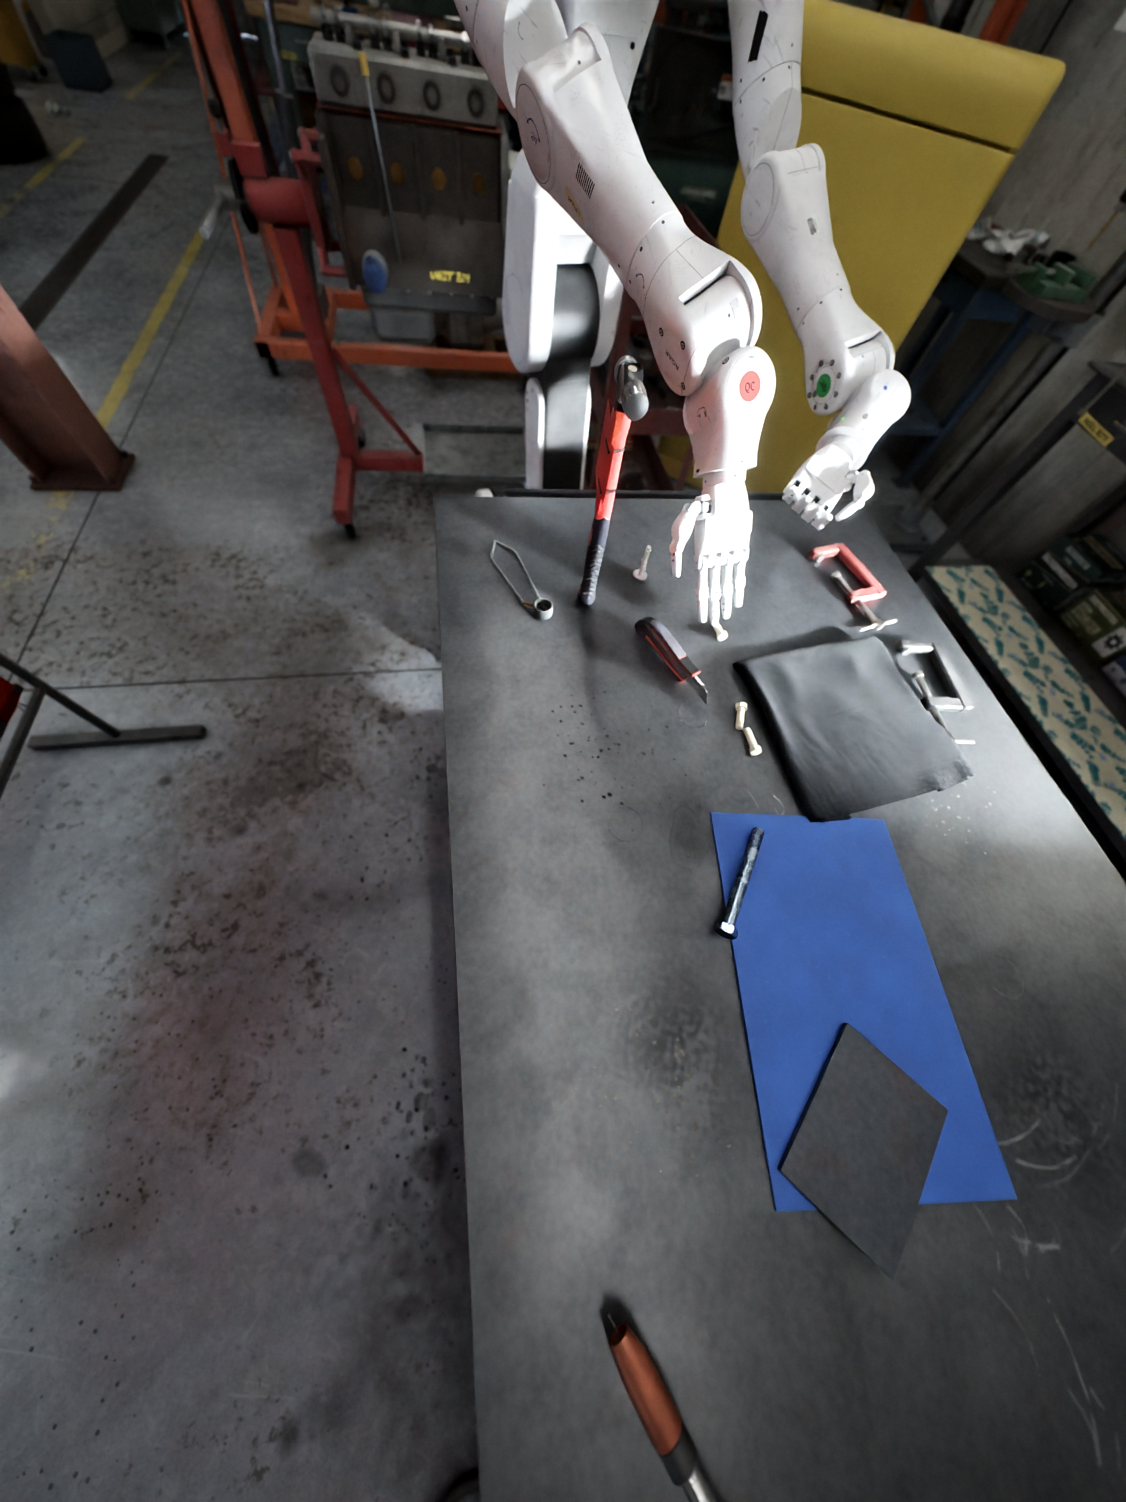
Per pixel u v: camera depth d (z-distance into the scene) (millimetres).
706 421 552
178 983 1139
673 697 617
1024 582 1943
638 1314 342
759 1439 320
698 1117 403
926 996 469
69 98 4130
